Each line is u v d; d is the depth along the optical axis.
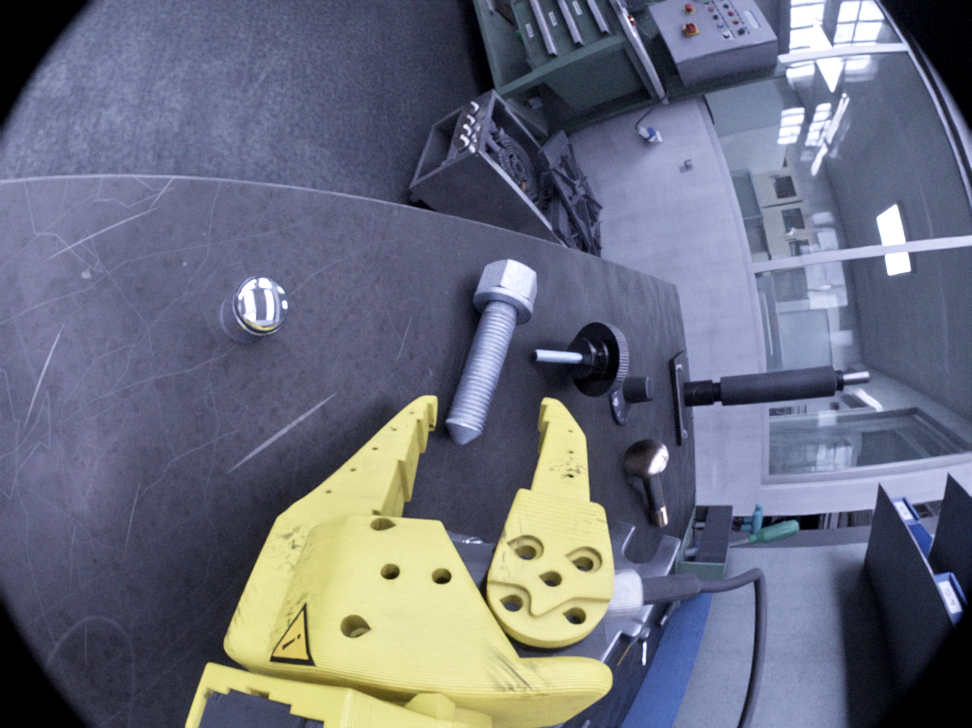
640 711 0.355
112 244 0.064
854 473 1.235
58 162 0.382
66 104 0.357
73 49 0.314
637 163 1.680
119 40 0.414
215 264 0.089
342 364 0.122
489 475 0.177
